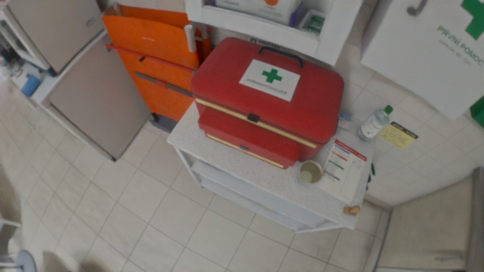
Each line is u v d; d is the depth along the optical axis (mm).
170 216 1359
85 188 1436
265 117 566
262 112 559
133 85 1329
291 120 540
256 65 612
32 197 1386
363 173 688
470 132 467
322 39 396
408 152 772
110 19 762
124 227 1320
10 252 1141
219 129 612
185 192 1429
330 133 525
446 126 537
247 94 569
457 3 180
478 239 389
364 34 468
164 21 777
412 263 752
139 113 1529
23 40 538
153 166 1511
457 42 237
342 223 619
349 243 1240
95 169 1503
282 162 609
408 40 320
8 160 1542
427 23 260
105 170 1500
